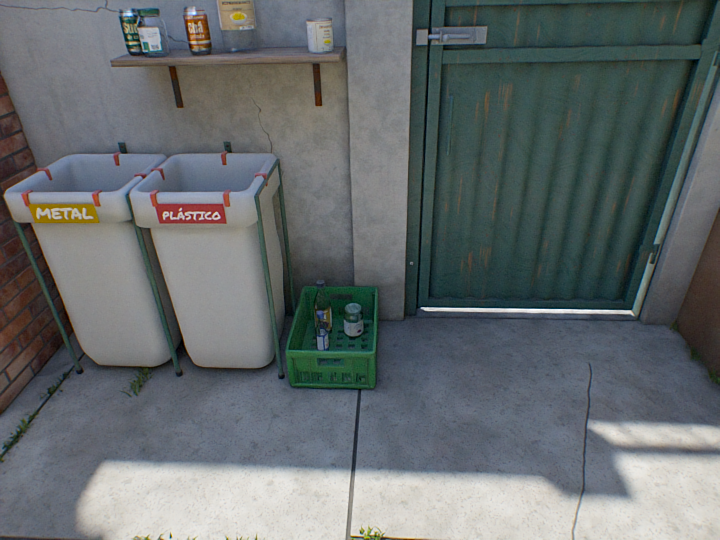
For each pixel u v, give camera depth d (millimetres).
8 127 1678
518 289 2014
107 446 1539
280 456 1491
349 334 1930
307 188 1801
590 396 1665
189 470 1457
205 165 1710
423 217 1849
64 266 1574
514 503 1341
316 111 1655
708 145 1601
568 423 1569
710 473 1404
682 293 1894
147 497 1385
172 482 1424
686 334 1888
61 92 1673
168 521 1323
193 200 1403
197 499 1376
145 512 1347
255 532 1291
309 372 1692
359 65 1539
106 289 1612
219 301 1609
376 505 1347
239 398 1698
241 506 1354
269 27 1530
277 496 1377
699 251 1798
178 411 1655
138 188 1448
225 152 1701
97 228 1499
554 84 1600
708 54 1509
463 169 1768
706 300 1770
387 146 1667
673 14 1479
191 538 1281
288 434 1561
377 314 1890
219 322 1656
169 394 1723
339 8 1492
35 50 1608
